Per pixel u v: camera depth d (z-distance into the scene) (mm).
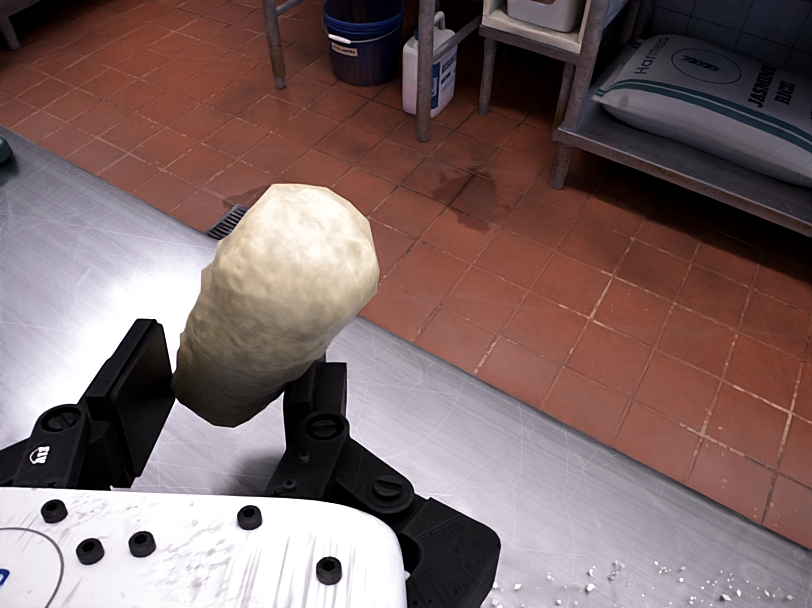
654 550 199
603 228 1587
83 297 271
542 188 1689
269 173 1738
